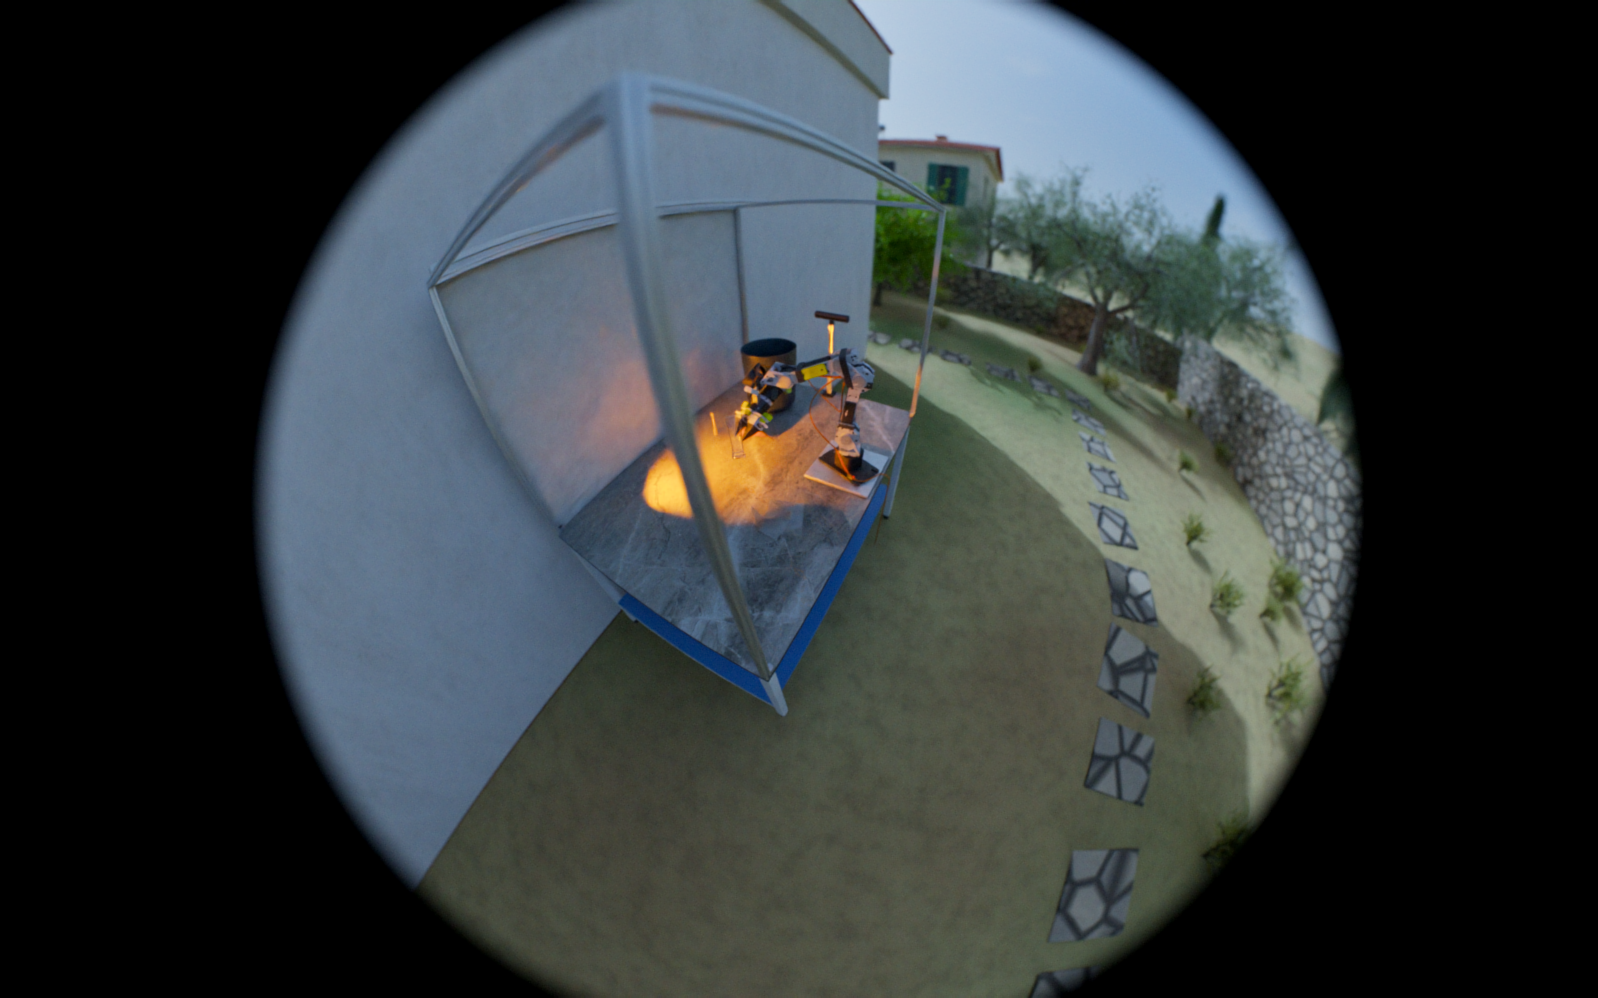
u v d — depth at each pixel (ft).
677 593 3.079
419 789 1.615
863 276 9.848
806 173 5.152
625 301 3.311
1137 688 3.854
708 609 2.975
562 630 4.238
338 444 1.042
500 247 1.820
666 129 2.450
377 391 1.293
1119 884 1.574
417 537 1.988
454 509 2.373
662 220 3.117
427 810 1.615
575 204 2.234
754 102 3.096
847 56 3.407
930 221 13.795
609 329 3.294
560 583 4.060
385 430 1.468
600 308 3.050
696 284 4.179
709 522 1.110
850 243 8.156
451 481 2.278
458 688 2.519
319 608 0.905
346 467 1.155
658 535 3.568
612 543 3.475
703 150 3.093
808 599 3.063
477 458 2.515
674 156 2.822
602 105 0.275
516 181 0.442
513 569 3.267
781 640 2.783
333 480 1.044
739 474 4.247
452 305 1.566
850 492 3.997
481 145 1.011
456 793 2.182
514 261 1.896
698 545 3.483
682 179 3.159
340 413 1.001
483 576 2.855
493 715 3.044
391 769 1.317
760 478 4.192
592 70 1.219
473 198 1.293
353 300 0.787
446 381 1.930
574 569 4.262
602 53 1.118
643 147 0.367
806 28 2.380
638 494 4.017
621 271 3.047
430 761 1.912
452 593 2.460
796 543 3.509
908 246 14.628
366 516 1.413
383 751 1.292
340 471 1.102
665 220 3.155
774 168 4.392
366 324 0.985
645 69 1.607
